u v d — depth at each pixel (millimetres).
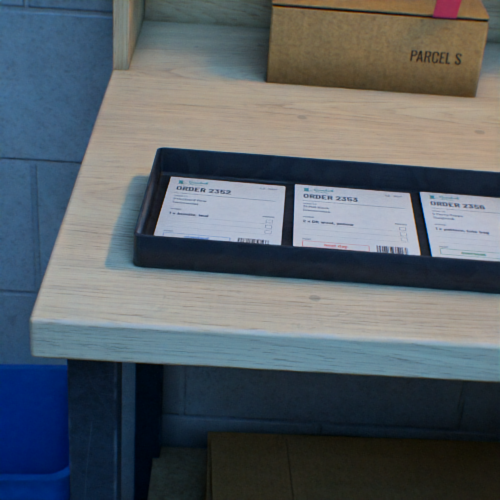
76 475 899
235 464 1520
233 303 807
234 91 1188
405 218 933
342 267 836
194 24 1385
